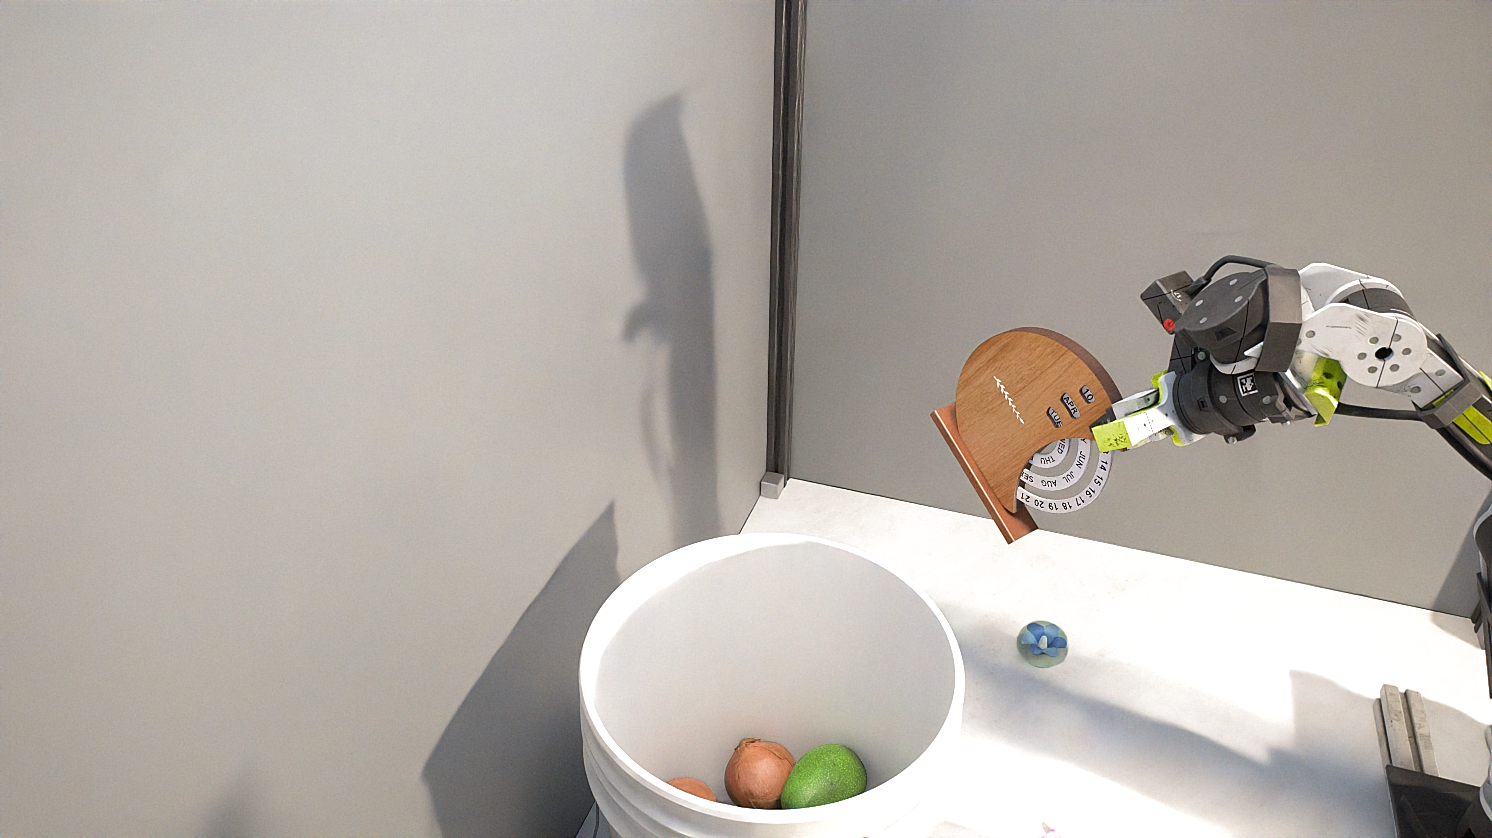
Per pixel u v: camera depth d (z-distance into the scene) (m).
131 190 0.464
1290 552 1.447
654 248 1.040
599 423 0.992
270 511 0.587
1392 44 1.101
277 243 0.554
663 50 0.972
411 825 0.800
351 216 0.605
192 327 0.511
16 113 0.409
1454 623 1.405
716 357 1.289
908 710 0.990
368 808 0.739
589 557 1.030
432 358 0.710
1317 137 1.168
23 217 0.420
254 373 0.556
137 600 0.510
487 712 0.884
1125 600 1.436
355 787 0.718
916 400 1.509
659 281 1.068
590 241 0.903
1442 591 1.406
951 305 1.414
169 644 0.535
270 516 0.588
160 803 0.549
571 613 1.013
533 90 0.769
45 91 0.419
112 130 0.450
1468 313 1.214
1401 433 1.312
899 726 1.013
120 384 0.478
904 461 1.570
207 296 0.516
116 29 0.443
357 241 0.614
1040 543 1.531
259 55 0.519
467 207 0.716
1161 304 0.883
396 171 0.636
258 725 0.611
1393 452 1.328
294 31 0.538
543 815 1.041
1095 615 1.413
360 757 0.717
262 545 0.586
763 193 1.346
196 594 0.546
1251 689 1.310
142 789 0.536
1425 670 1.337
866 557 0.966
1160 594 1.446
